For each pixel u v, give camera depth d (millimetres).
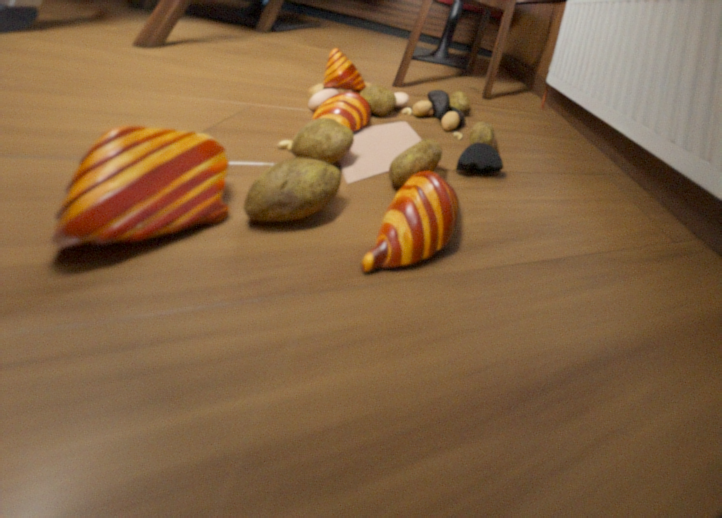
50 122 316
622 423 198
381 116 576
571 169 587
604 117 655
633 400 213
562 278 306
